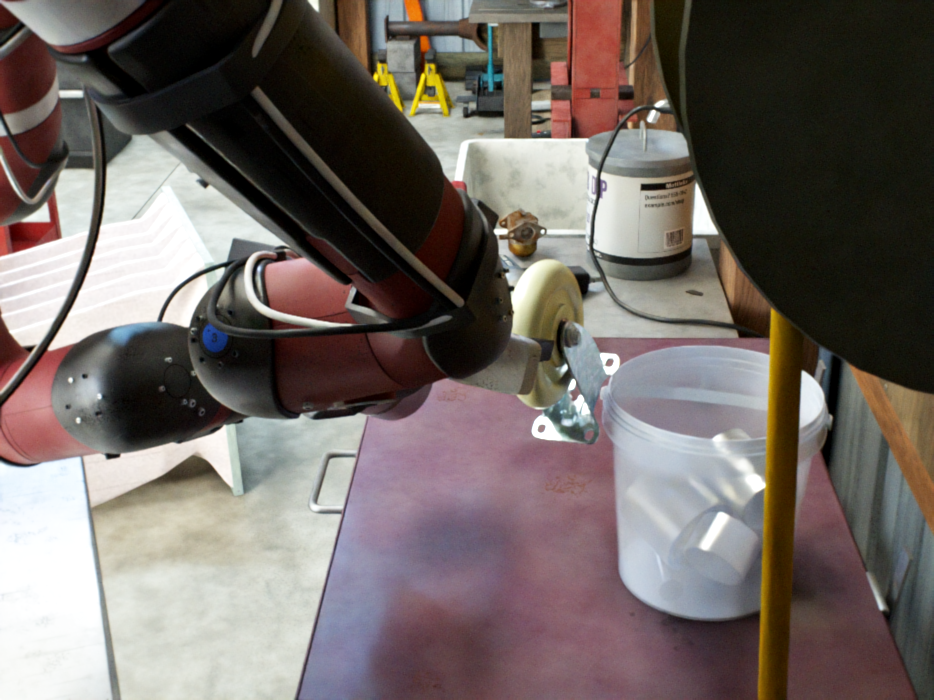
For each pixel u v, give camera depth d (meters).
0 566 1.229
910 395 1.457
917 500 1.476
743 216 0.588
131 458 3.031
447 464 1.457
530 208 2.808
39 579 1.209
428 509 1.372
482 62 6.889
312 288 0.728
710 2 0.550
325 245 0.616
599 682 1.116
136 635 2.649
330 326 0.671
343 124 0.573
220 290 0.738
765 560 0.686
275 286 0.744
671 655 1.147
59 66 5.368
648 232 2.003
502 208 2.811
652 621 1.192
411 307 0.657
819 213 0.586
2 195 1.278
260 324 0.736
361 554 1.298
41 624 1.147
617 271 2.041
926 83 0.560
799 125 0.570
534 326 1.045
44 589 1.195
